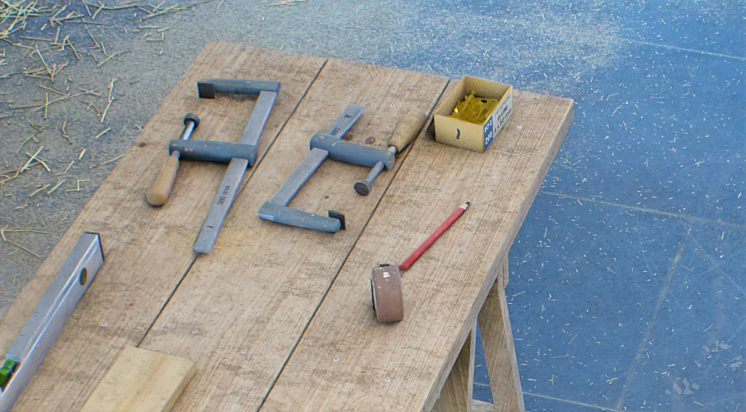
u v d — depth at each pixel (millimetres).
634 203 4309
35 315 2791
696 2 4871
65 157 4415
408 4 4857
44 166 4391
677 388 3898
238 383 2768
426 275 2934
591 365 3943
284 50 4715
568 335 4006
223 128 3189
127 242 2984
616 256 4182
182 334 2839
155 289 2908
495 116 3150
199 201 3055
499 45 4734
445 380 2826
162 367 2764
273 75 3293
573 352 3970
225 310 2876
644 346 3984
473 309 2898
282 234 3000
